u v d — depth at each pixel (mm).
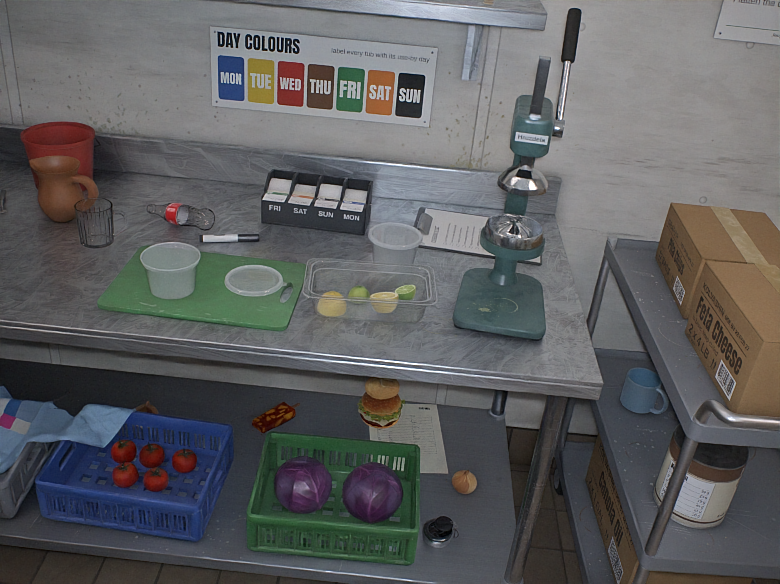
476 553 1925
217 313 1543
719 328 1563
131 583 2063
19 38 1977
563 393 1484
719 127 1981
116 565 2108
